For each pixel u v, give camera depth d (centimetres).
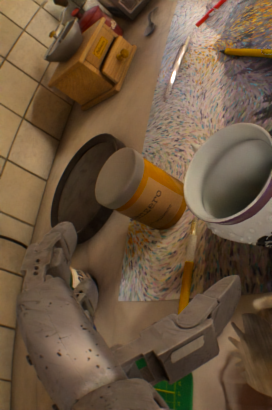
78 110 69.0
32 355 12.2
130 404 10.3
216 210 26.5
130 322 33.2
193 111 43.0
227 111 39.0
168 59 54.0
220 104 40.4
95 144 52.6
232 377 24.4
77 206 47.0
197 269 31.3
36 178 60.2
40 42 66.7
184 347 15.5
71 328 13.4
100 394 10.6
